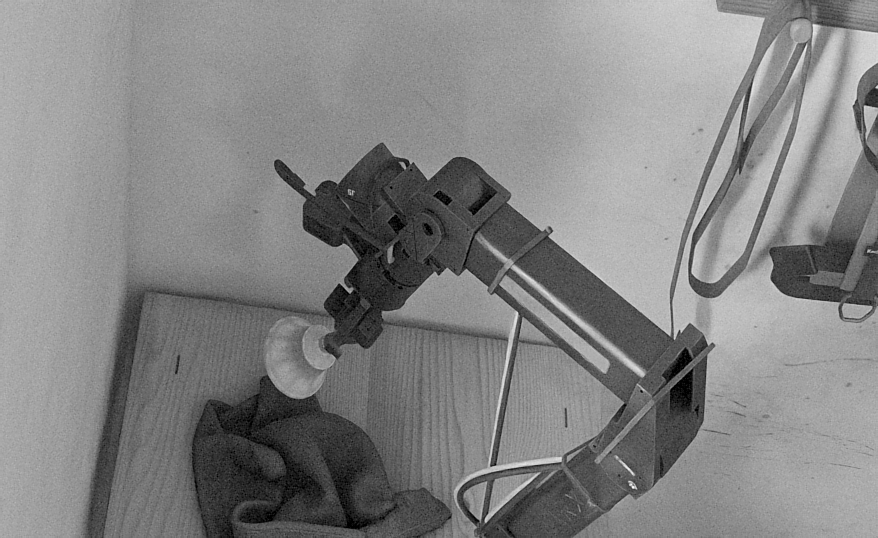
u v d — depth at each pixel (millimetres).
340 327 1572
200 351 1914
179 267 1955
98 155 1517
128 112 1762
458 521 1793
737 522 2177
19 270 1111
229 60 1729
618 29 1647
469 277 1913
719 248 1839
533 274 1405
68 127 1285
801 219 1796
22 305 1142
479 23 1661
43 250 1218
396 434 1860
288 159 1816
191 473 1807
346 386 1897
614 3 1626
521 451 1857
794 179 1758
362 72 1720
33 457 1288
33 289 1188
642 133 1736
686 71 1674
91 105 1421
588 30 1652
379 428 1863
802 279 1786
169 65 1742
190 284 1973
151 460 1814
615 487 1454
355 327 1591
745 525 2180
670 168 1766
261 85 1747
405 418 1875
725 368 1974
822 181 1755
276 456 1764
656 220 1820
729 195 1783
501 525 1600
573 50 1671
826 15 1585
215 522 1752
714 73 1672
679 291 1892
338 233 1568
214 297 1984
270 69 1731
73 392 1522
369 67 1715
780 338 1928
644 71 1680
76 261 1434
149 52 1733
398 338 1947
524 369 1932
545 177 1794
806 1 1537
